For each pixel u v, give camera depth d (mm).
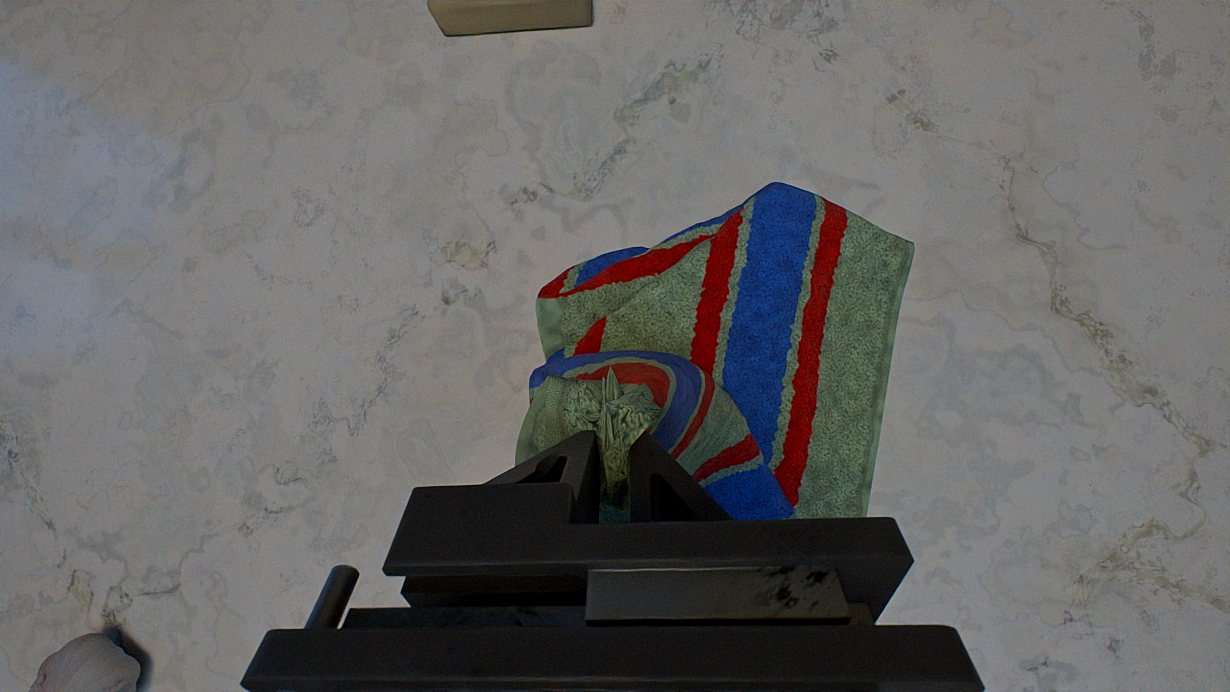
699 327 310
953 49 324
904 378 319
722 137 336
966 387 315
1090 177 313
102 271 376
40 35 390
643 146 341
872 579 81
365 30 364
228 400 362
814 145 330
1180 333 305
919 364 318
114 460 369
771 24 336
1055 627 305
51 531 372
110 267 376
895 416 318
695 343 311
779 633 69
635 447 131
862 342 318
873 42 329
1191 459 301
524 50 352
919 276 320
